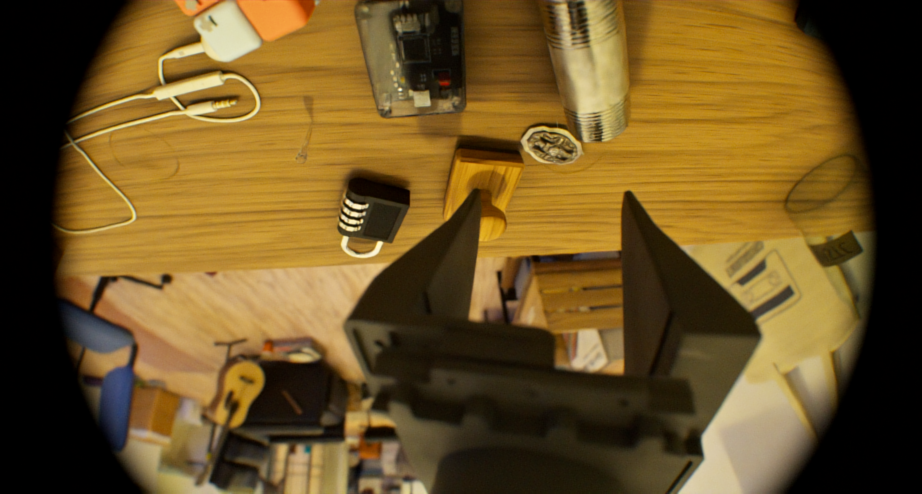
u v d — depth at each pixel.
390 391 0.096
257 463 2.926
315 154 0.212
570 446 0.081
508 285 2.003
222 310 2.233
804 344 0.599
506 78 0.183
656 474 0.082
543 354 0.086
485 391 0.085
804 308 0.596
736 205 0.286
